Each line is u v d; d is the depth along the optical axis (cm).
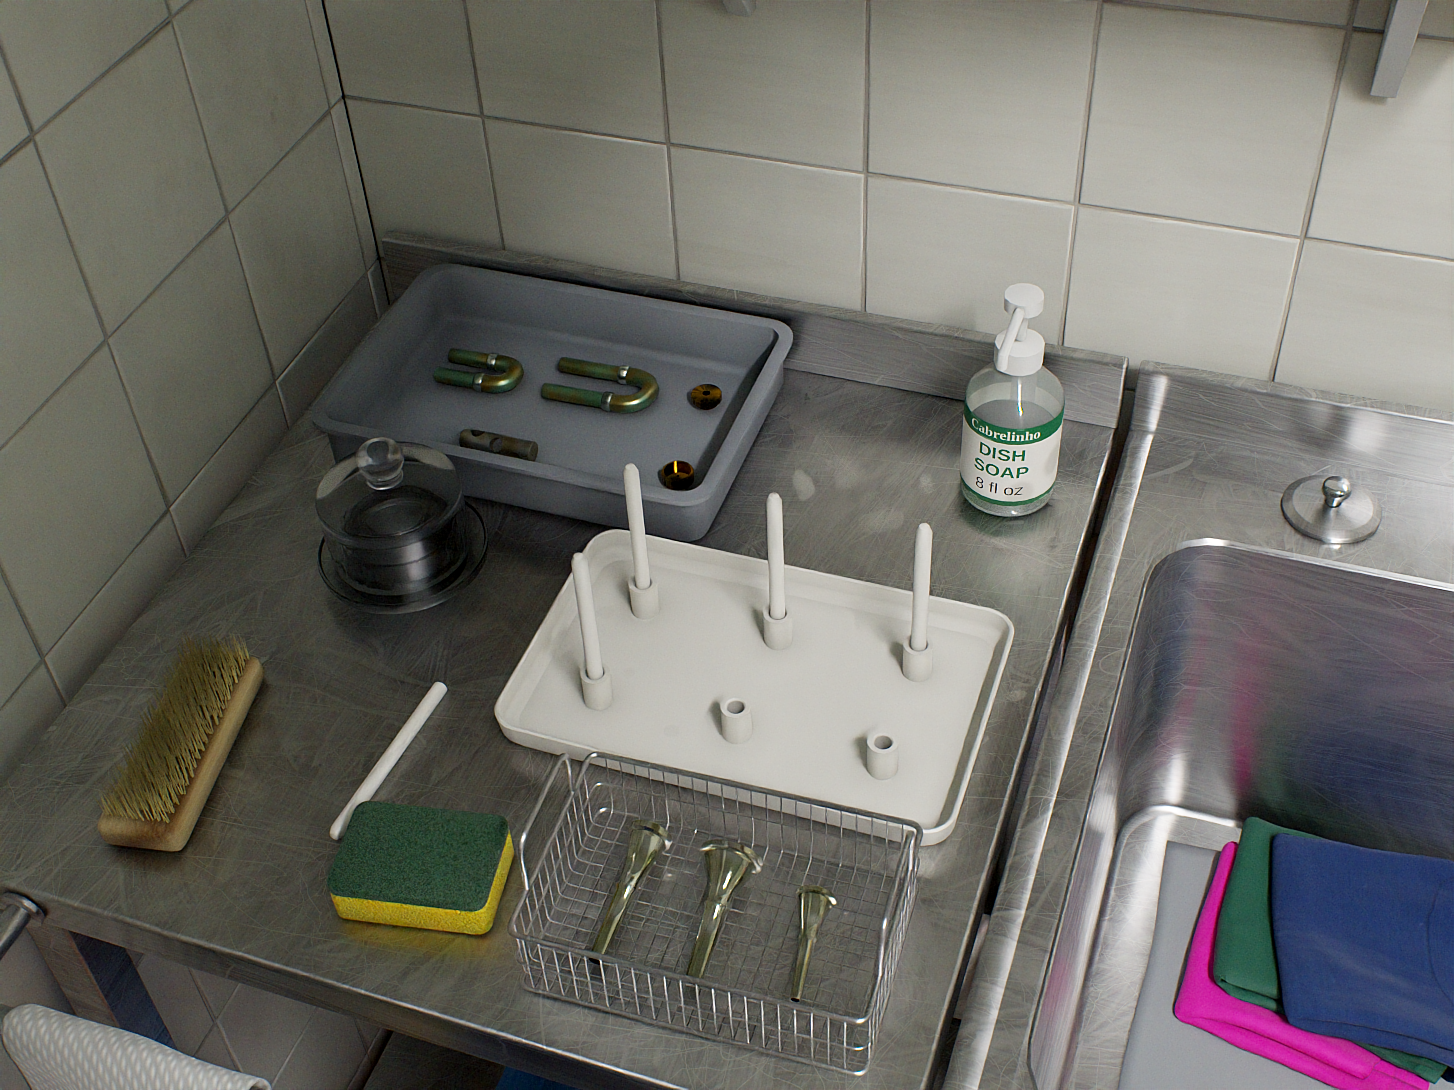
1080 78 114.1
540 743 108.5
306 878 103.6
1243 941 126.1
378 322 143.5
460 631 117.6
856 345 132.4
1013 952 97.4
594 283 137.1
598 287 137.3
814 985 96.8
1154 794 137.6
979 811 104.8
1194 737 133.1
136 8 110.5
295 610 119.8
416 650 116.6
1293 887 128.5
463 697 113.3
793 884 101.4
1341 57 107.5
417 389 136.4
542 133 132.1
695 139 127.7
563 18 124.5
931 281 129.2
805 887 98.3
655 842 101.2
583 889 102.1
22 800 108.9
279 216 131.1
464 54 129.6
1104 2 110.1
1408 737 125.8
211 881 103.7
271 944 100.3
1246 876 130.3
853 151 123.8
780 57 120.7
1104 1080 122.1
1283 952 124.5
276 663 116.3
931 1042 93.9
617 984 97.4
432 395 135.7
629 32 123.4
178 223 119.3
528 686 113.0
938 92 118.4
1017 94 116.5
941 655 113.5
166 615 120.0
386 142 138.0
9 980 118.5
